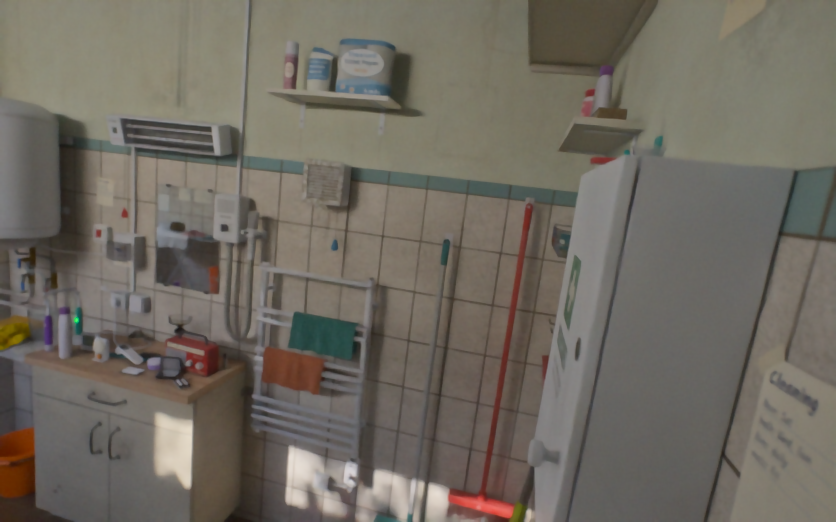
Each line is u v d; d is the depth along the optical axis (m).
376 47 1.598
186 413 1.745
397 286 1.837
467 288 1.770
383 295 1.857
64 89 2.089
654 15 0.998
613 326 0.416
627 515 0.438
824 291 0.314
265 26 1.813
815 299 0.321
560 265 1.673
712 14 0.630
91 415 1.865
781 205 0.371
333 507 2.064
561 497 0.452
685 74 0.707
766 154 0.421
